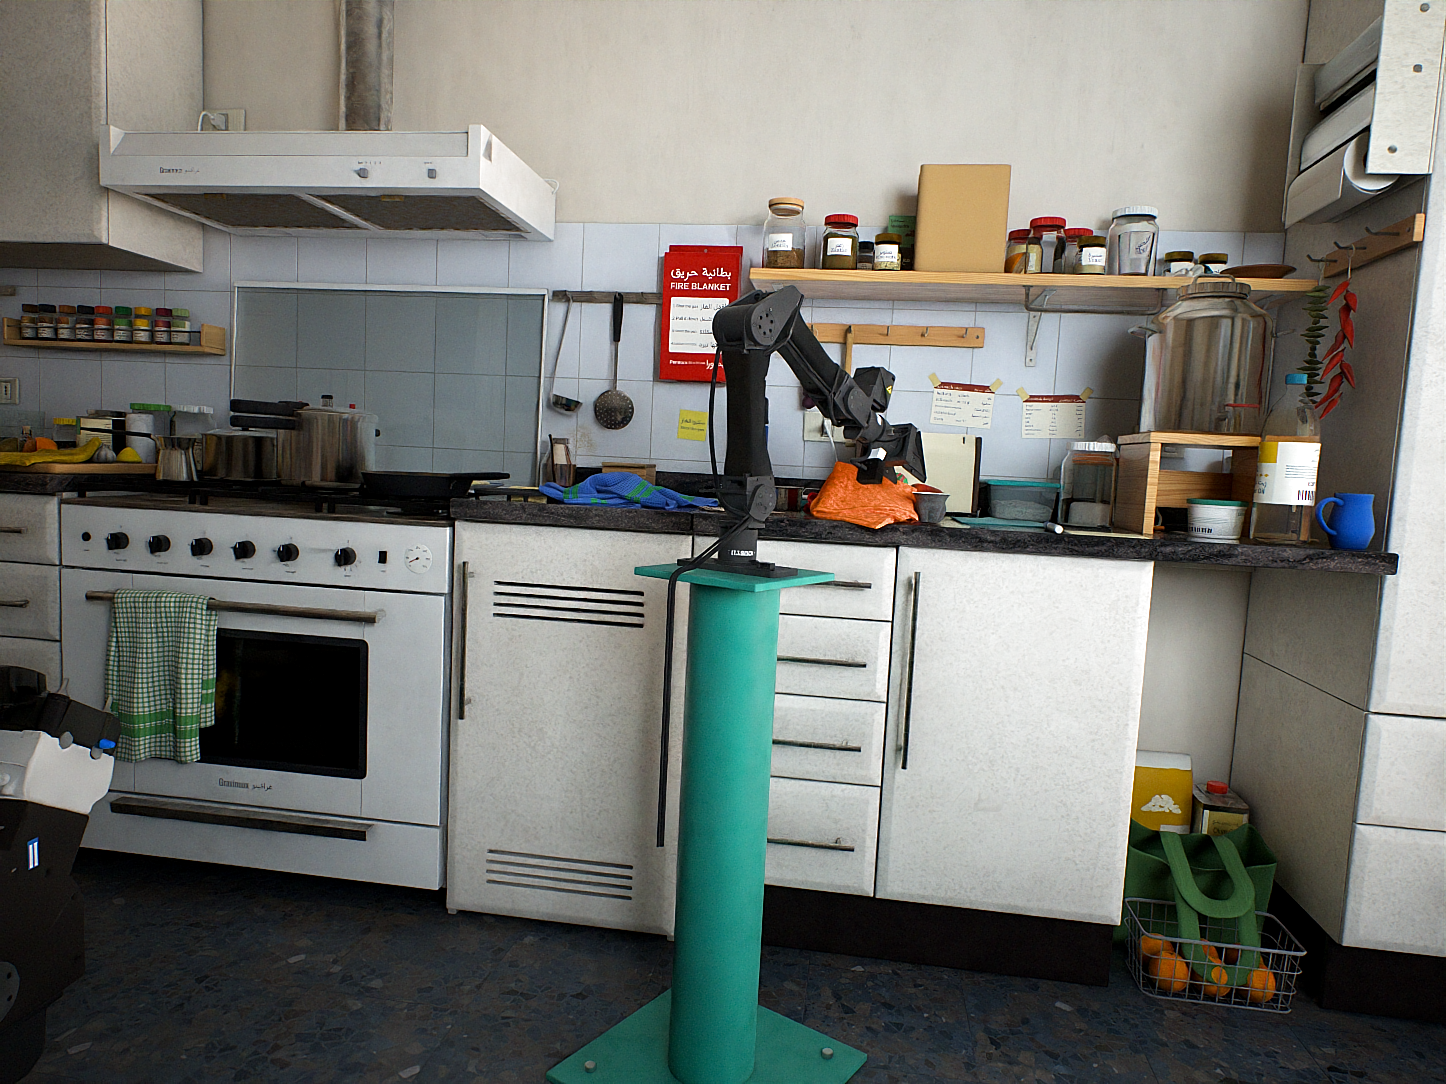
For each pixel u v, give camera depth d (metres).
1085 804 1.779
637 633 1.880
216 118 2.515
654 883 1.920
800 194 2.352
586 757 1.919
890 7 2.283
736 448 1.438
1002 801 1.802
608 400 2.413
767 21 2.328
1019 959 1.873
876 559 1.798
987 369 2.314
